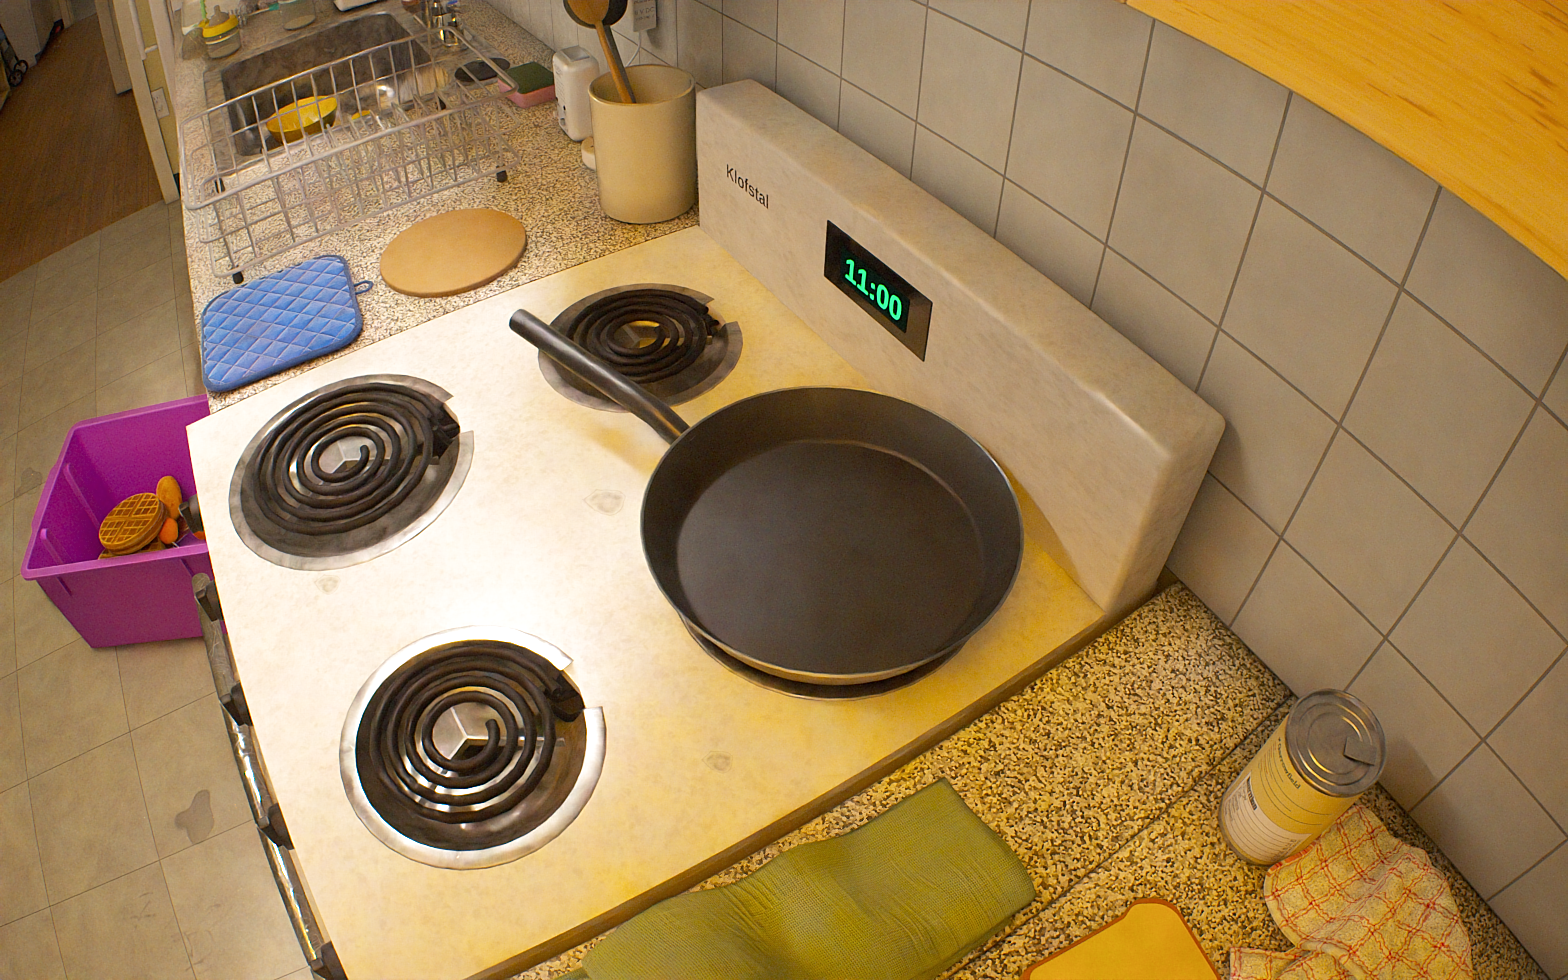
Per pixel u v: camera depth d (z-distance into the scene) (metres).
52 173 3.278
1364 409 0.519
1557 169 0.124
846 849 0.569
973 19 0.673
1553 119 0.120
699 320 0.911
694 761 0.615
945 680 0.663
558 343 0.781
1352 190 0.467
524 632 0.678
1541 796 0.455
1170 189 0.590
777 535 0.729
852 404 0.786
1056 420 0.672
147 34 2.496
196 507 0.799
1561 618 0.421
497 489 0.774
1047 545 0.737
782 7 0.874
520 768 0.593
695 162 1.053
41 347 2.372
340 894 0.529
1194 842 0.576
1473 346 0.432
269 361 0.876
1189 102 0.543
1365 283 0.485
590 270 0.987
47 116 3.837
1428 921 0.482
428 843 0.564
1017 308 0.683
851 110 0.857
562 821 0.579
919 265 0.738
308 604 0.686
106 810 1.406
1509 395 0.419
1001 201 0.741
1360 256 0.481
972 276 0.708
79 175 3.219
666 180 1.022
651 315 0.916
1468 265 0.416
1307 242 0.511
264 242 1.052
